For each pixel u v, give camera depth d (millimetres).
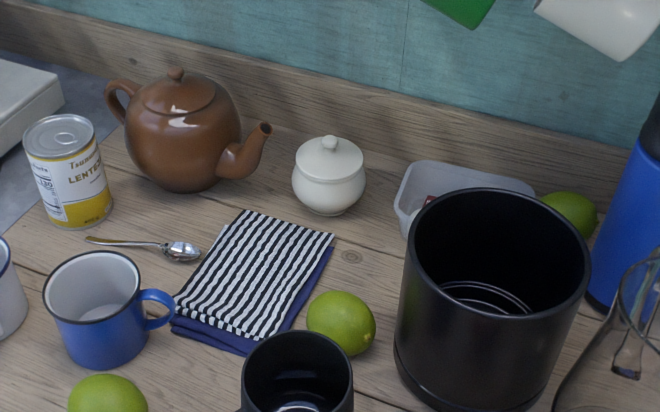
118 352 656
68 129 768
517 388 596
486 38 775
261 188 864
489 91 816
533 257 658
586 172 813
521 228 649
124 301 719
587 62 747
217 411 640
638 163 619
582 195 778
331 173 778
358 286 751
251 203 844
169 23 942
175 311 709
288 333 575
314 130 937
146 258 776
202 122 782
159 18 943
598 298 721
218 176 829
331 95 888
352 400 552
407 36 813
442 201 625
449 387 605
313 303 669
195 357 682
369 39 835
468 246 682
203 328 694
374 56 848
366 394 658
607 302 715
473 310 532
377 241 801
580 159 805
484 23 765
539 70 775
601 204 832
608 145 791
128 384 599
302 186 796
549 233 627
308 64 894
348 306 651
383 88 872
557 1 616
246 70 917
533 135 809
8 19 1036
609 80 750
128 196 849
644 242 649
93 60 1020
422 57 822
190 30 935
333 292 669
